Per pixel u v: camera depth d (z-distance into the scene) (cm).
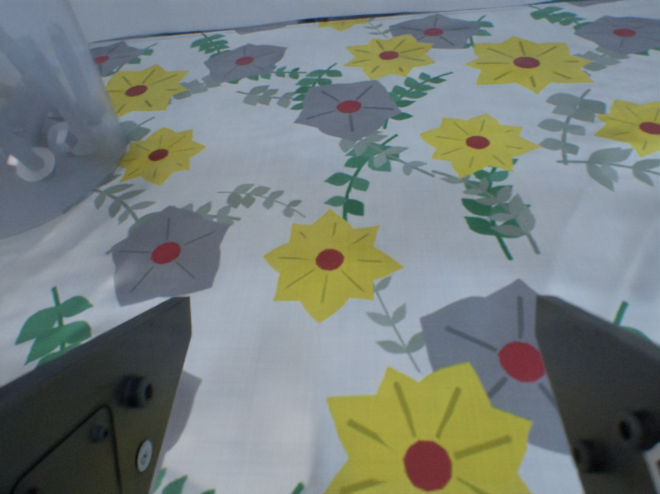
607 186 27.0
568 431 8.8
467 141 31.5
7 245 29.0
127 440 7.9
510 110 33.6
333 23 48.4
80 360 6.6
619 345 7.1
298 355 21.4
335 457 18.0
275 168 31.7
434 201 27.7
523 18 44.5
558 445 17.5
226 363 21.5
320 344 21.7
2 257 28.3
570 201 26.5
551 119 32.3
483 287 22.9
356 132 33.7
